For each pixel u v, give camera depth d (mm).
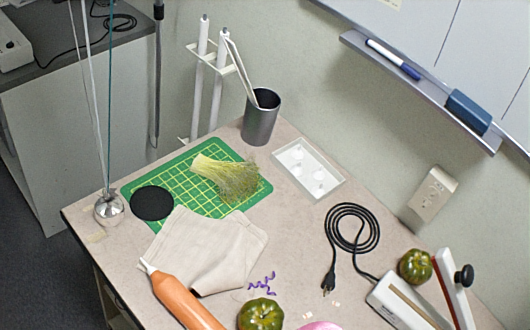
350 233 869
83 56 1399
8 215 2015
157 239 884
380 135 860
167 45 1513
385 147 858
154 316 771
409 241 834
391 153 847
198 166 1006
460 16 561
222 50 1110
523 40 458
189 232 876
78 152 1681
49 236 1926
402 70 696
